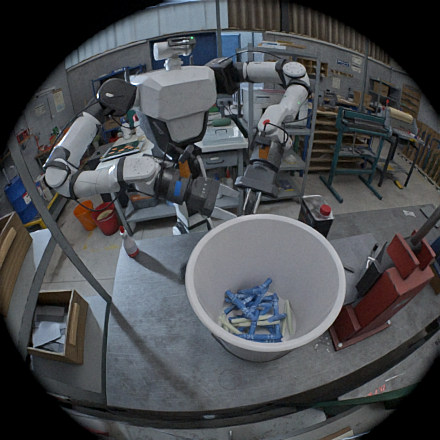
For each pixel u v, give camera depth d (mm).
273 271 546
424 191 2539
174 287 633
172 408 380
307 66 3124
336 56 3009
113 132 3756
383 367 855
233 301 528
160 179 502
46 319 522
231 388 423
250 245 493
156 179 508
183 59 3097
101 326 576
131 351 484
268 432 348
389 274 316
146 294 614
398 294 286
